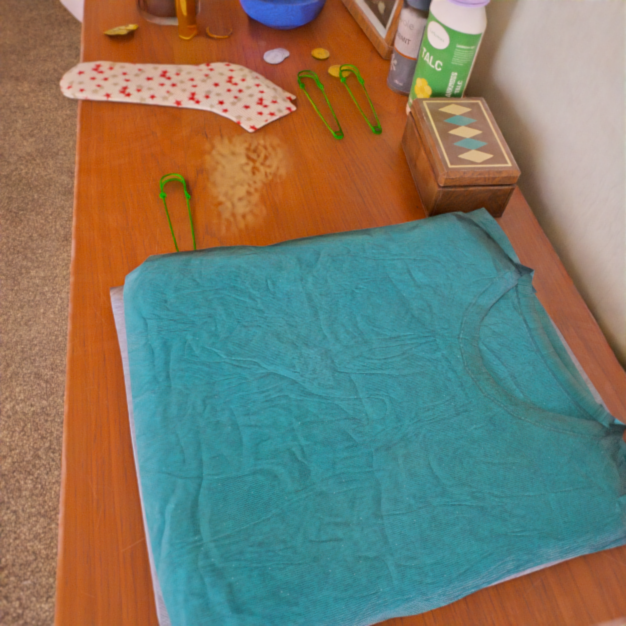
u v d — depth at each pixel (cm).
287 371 40.2
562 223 58.6
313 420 38.7
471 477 37.5
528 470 38.4
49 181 180.5
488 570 34.1
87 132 59.8
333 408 39.3
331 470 36.9
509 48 64.2
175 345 39.6
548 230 61.1
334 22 77.5
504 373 43.0
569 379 43.2
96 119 61.1
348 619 31.7
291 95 66.4
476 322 45.1
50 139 191.9
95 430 41.2
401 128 65.3
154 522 33.6
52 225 170.2
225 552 32.8
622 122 48.9
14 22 229.9
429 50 58.9
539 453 39.3
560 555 35.1
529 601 37.4
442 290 46.0
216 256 43.9
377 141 63.5
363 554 33.8
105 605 34.9
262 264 44.2
